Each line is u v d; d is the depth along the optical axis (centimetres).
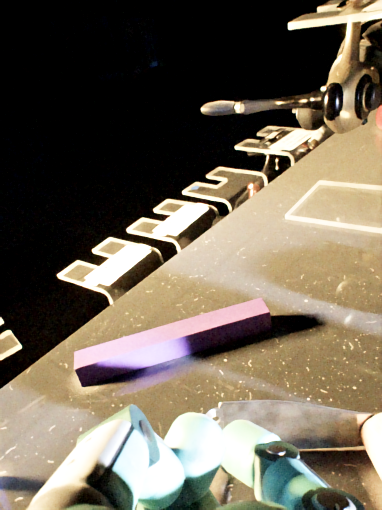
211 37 550.6
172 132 419.5
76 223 300.2
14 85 764.9
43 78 773.3
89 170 377.8
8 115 594.0
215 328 36.7
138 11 522.0
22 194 360.1
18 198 354.7
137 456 12.8
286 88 463.2
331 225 49.4
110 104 548.7
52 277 250.2
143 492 15.1
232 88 504.0
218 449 17.0
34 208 333.2
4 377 192.4
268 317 37.3
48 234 294.4
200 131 406.9
